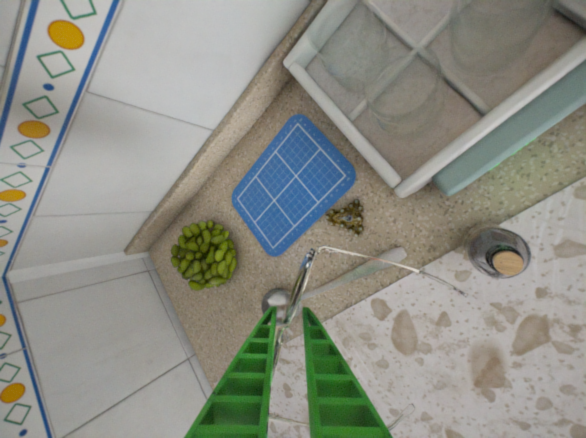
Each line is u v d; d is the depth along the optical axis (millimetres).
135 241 493
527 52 205
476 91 222
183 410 447
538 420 245
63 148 275
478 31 219
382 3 255
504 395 257
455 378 278
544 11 198
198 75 291
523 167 241
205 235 404
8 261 369
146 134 318
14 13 176
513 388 253
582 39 173
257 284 408
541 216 236
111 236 458
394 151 258
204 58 278
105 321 446
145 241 509
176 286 510
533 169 238
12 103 217
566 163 227
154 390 436
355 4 268
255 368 149
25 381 342
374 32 261
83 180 324
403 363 303
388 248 306
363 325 325
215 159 412
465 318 270
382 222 307
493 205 254
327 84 288
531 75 204
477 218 261
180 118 326
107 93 253
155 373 451
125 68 243
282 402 395
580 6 183
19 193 289
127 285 506
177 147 366
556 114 188
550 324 237
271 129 378
